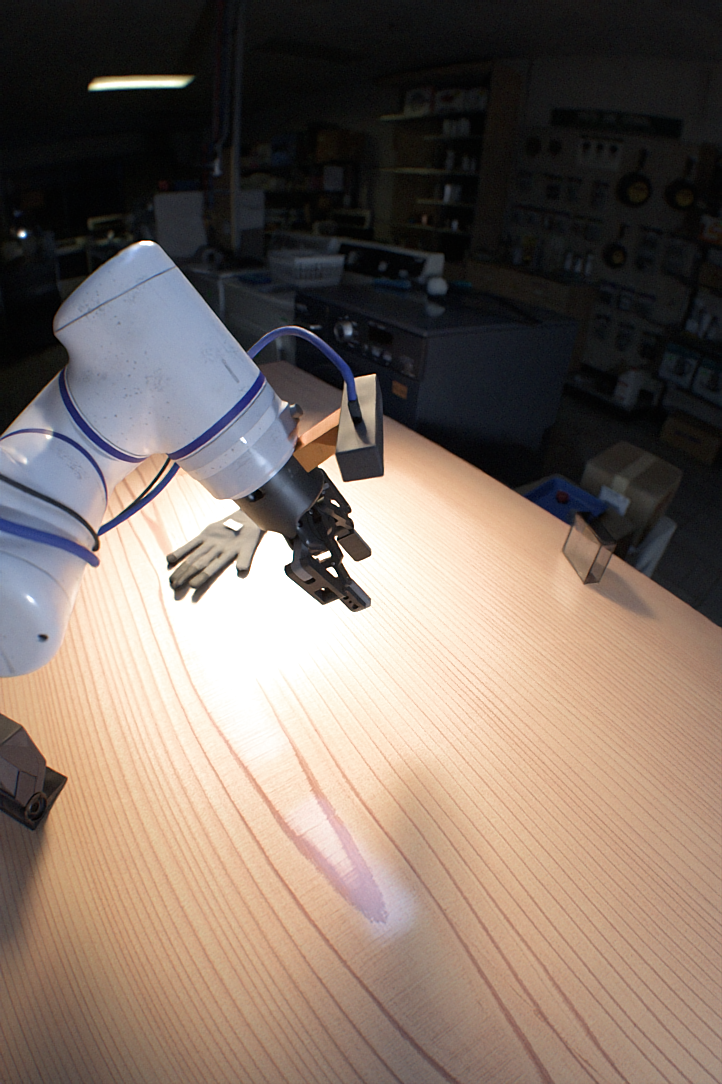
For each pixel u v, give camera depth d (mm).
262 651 618
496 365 1434
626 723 560
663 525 1609
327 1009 313
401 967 346
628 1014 300
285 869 411
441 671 614
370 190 5102
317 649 628
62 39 2094
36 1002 265
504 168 3618
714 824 448
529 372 1560
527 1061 276
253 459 358
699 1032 272
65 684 541
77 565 265
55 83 3084
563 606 721
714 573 2095
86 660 574
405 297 1540
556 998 320
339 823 453
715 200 2243
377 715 558
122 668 572
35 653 232
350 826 451
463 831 453
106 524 370
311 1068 270
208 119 6506
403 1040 294
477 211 3748
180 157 7857
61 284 5977
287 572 403
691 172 2531
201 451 342
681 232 2812
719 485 2831
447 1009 317
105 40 2346
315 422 1149
